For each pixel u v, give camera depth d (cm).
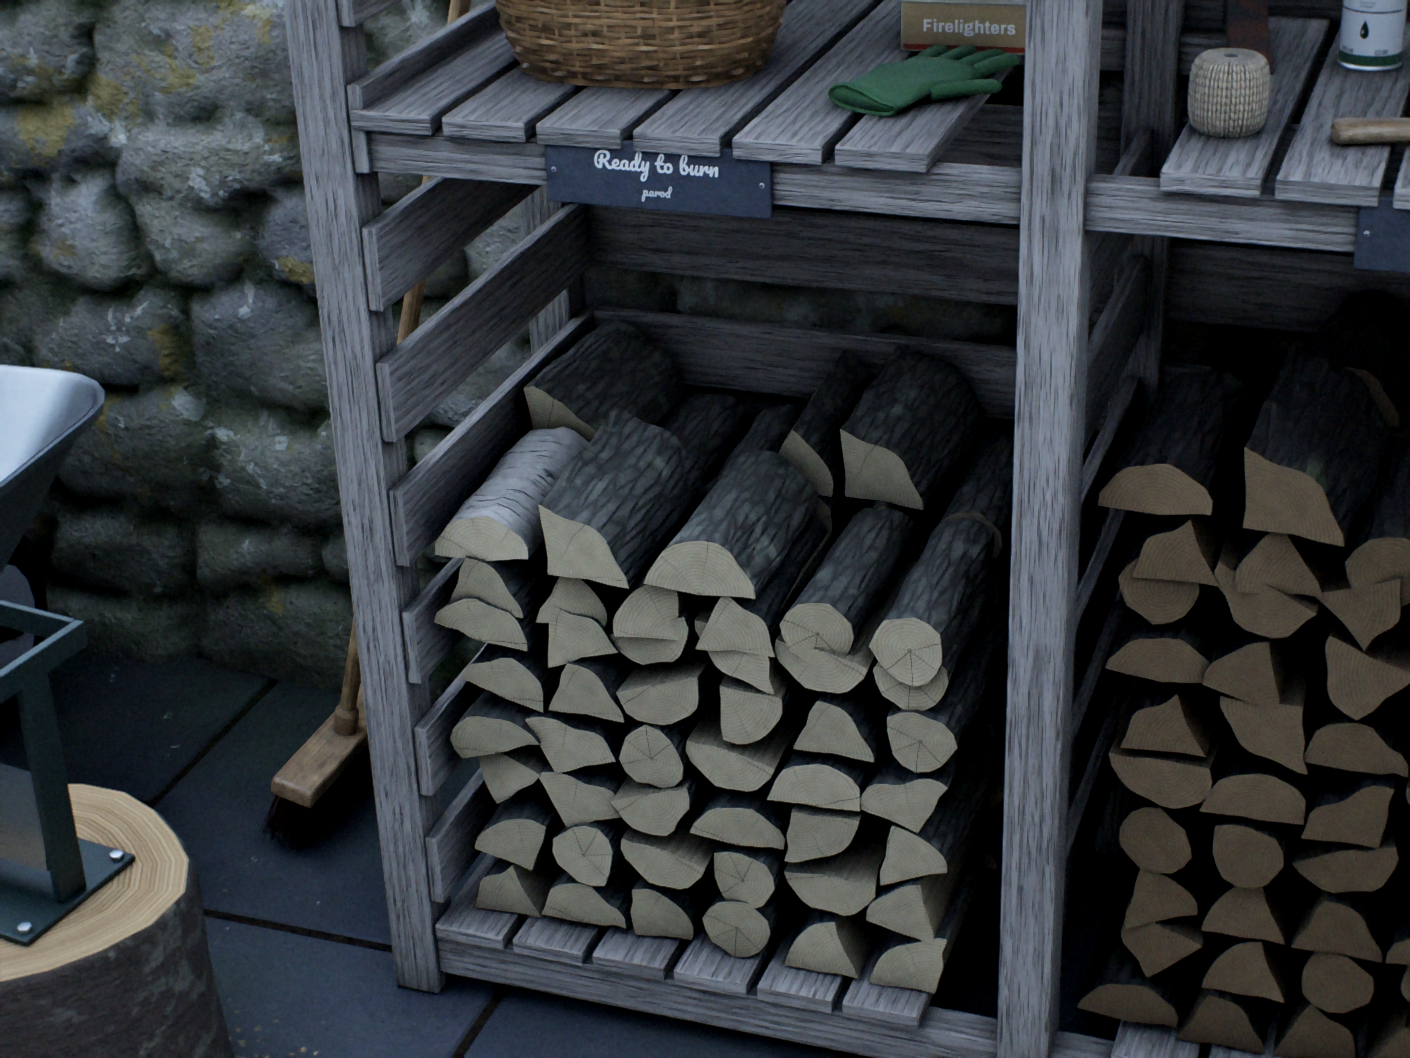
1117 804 311.8
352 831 327.3
